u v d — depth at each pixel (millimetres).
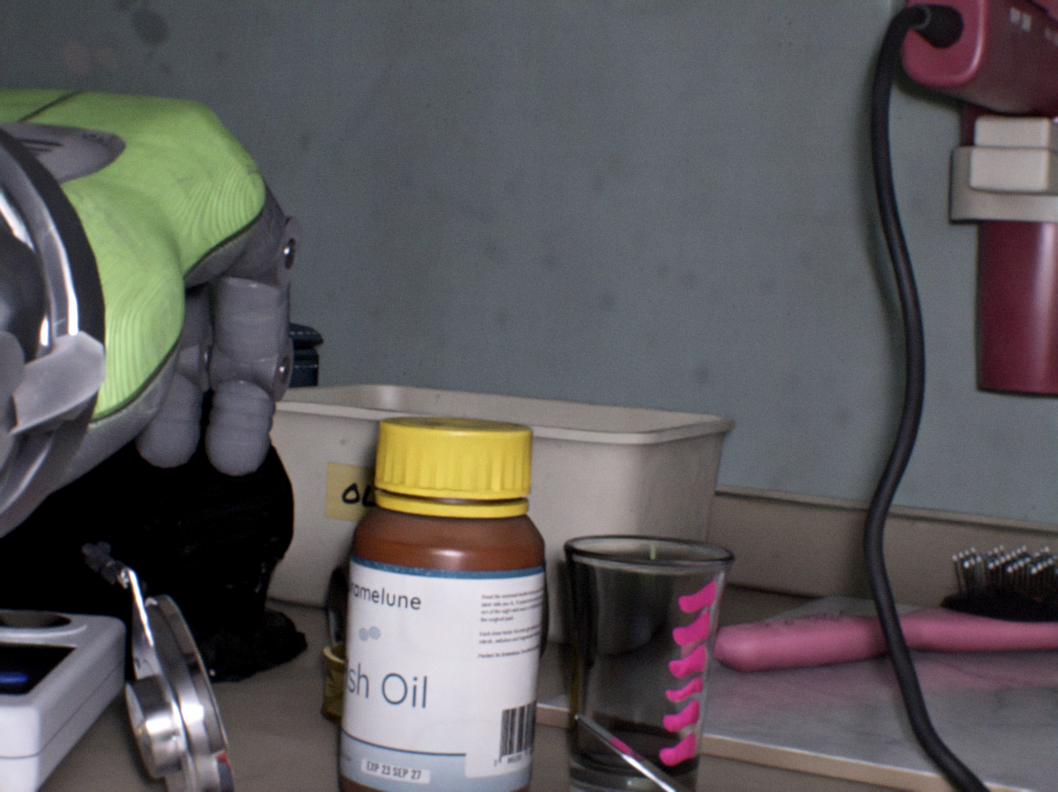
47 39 1194
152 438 415
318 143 1098
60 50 1189
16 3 1206
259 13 1114
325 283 1099
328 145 1094
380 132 1077
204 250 323
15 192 245
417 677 524
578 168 1018
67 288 244
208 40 1133
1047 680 747
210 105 1134
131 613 692
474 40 1046
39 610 704
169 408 415
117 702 651
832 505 950
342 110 1089
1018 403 909
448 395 950
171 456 416
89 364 197
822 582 943
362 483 823
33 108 331
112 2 1167
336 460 827
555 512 788
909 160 931
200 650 689
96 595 707
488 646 526
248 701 665
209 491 686
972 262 918
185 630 461
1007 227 799
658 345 999
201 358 416
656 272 998
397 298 1076
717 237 981
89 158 301
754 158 970
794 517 949
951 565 912
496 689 529
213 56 1132
